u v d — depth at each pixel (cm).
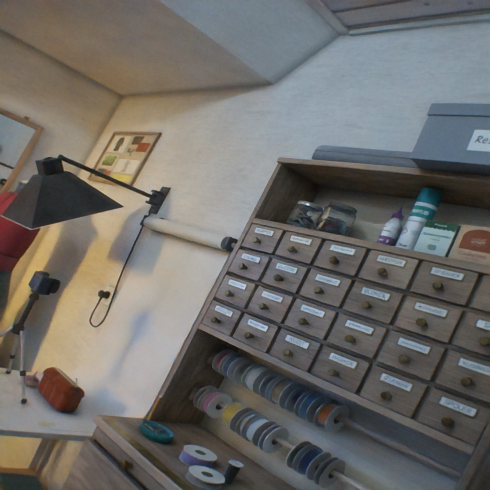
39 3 185.5
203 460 111.4
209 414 133.2
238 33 172.6
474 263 95.6
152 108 251.6
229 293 131.5
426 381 93.1
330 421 110.2
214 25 167.9
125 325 186.0
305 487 116.5
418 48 154.6
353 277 113.3
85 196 177.2
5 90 239.8
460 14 145.6
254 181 177.9
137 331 180.0
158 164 224.3
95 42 210.2
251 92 202.2
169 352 164.8
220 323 131.9
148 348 172.3
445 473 98.5
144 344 174.6
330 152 137.5
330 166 129.2
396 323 100.9
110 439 116.8
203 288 167.1
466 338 90.7
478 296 92.5
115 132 263.7
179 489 97.0
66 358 208.2
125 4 165.5
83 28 198.4
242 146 190.7
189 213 194.3
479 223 117.3
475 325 90.5
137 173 231.0
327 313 112.4
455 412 86.2
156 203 210.9
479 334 89.5
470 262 96.2
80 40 213.2
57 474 181.1
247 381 127.9
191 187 200.6
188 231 175.6
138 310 184.6
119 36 195.6
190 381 139.3
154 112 248.3
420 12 152.0
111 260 216.2
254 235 137.5
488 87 132.5
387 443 101.6
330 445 117.5
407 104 148.3
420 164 108.9
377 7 157.5
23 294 259.0
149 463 105.1
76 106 265.5
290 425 126.7
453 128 103.3
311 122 171.9
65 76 257.4
